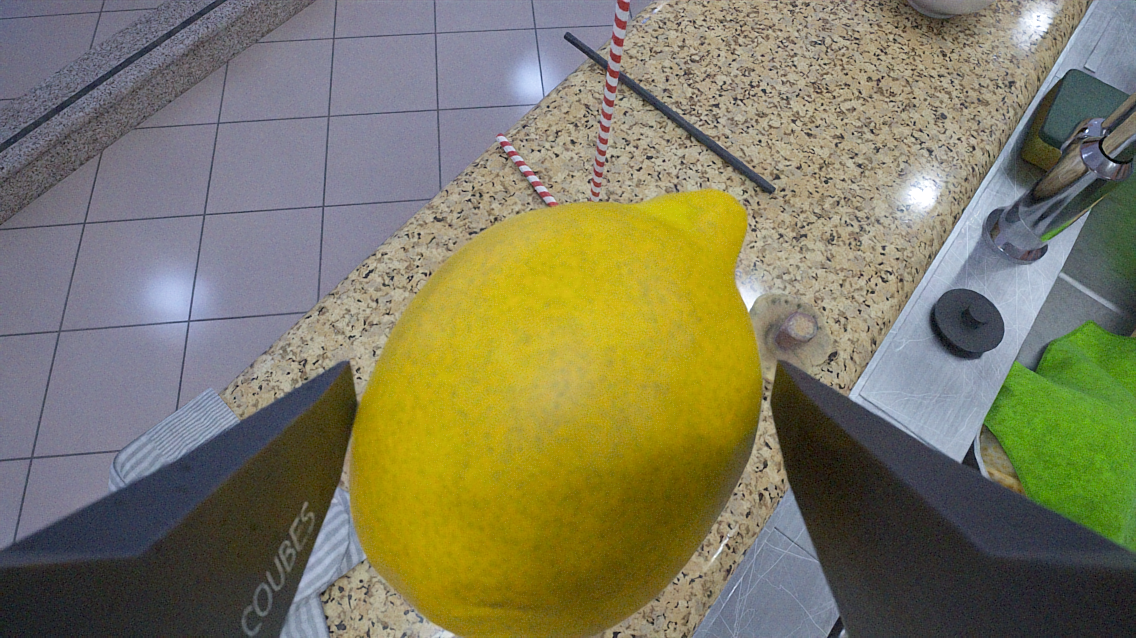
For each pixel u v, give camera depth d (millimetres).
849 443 97
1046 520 76
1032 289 509
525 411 103
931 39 537
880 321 428
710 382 111
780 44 527
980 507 79
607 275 110
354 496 119
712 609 384
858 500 96
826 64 519
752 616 402
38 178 1688
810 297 429
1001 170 558
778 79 510
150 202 1725
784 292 430
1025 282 511
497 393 105
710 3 543
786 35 531
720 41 525
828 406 105
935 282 508
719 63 515
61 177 1738
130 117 1797
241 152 1805
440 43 2006
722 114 492
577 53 2011
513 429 103
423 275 425
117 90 1707
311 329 406
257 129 1841
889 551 89
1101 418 588
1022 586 66
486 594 107
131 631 70
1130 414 593
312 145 1824
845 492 99
